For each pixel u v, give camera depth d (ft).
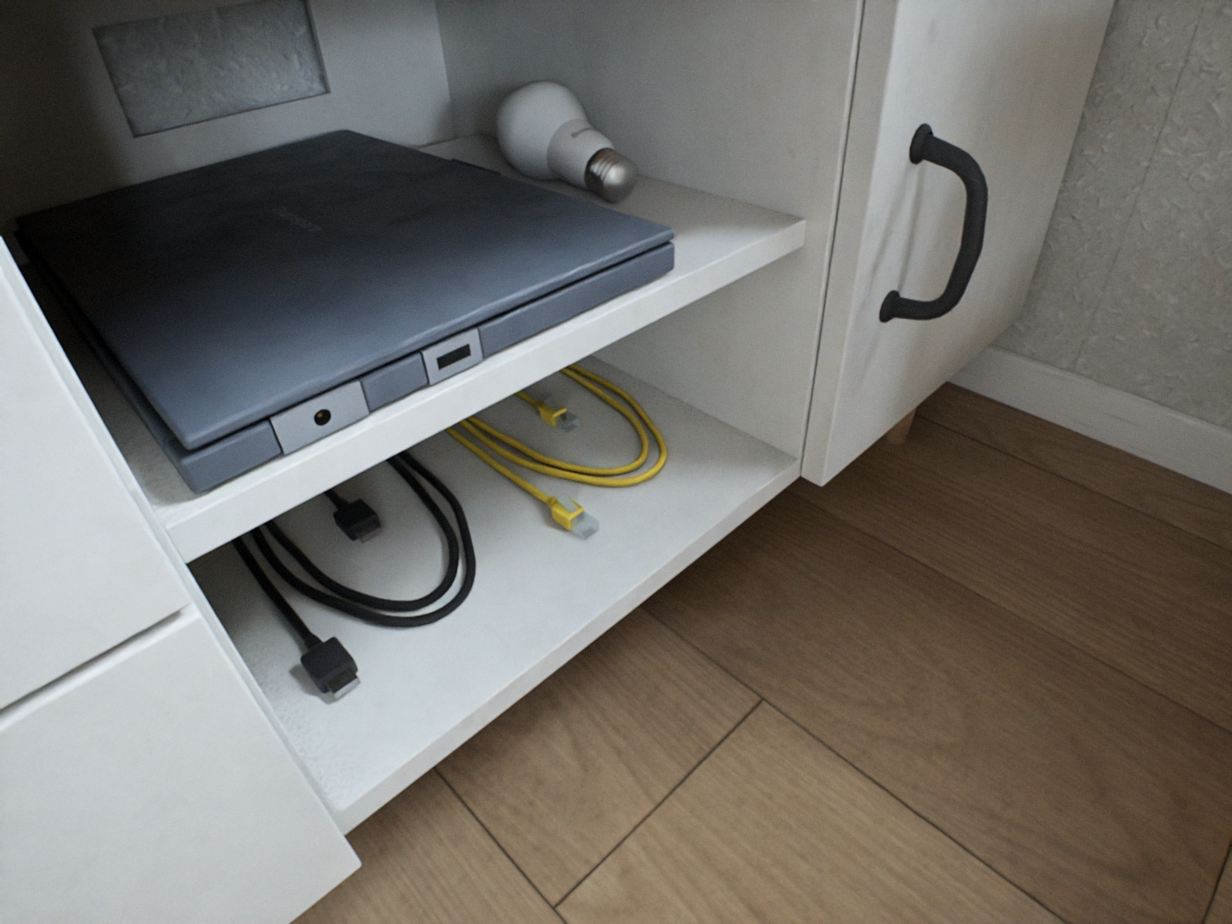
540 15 1.533
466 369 0.924
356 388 0.814
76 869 0.668
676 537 1.420
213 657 0.682
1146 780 1.428
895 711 1.593
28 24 1.255
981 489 2.162
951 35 1.159
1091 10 1.554
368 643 1.246
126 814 0.684
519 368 0.958
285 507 0.797
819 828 1.401
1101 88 1.892
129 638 0.632
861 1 1.053
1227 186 1.785
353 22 1.660
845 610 1.826
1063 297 2.223
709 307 1.577
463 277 0.970
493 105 1.795
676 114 1.396
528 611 1.289
